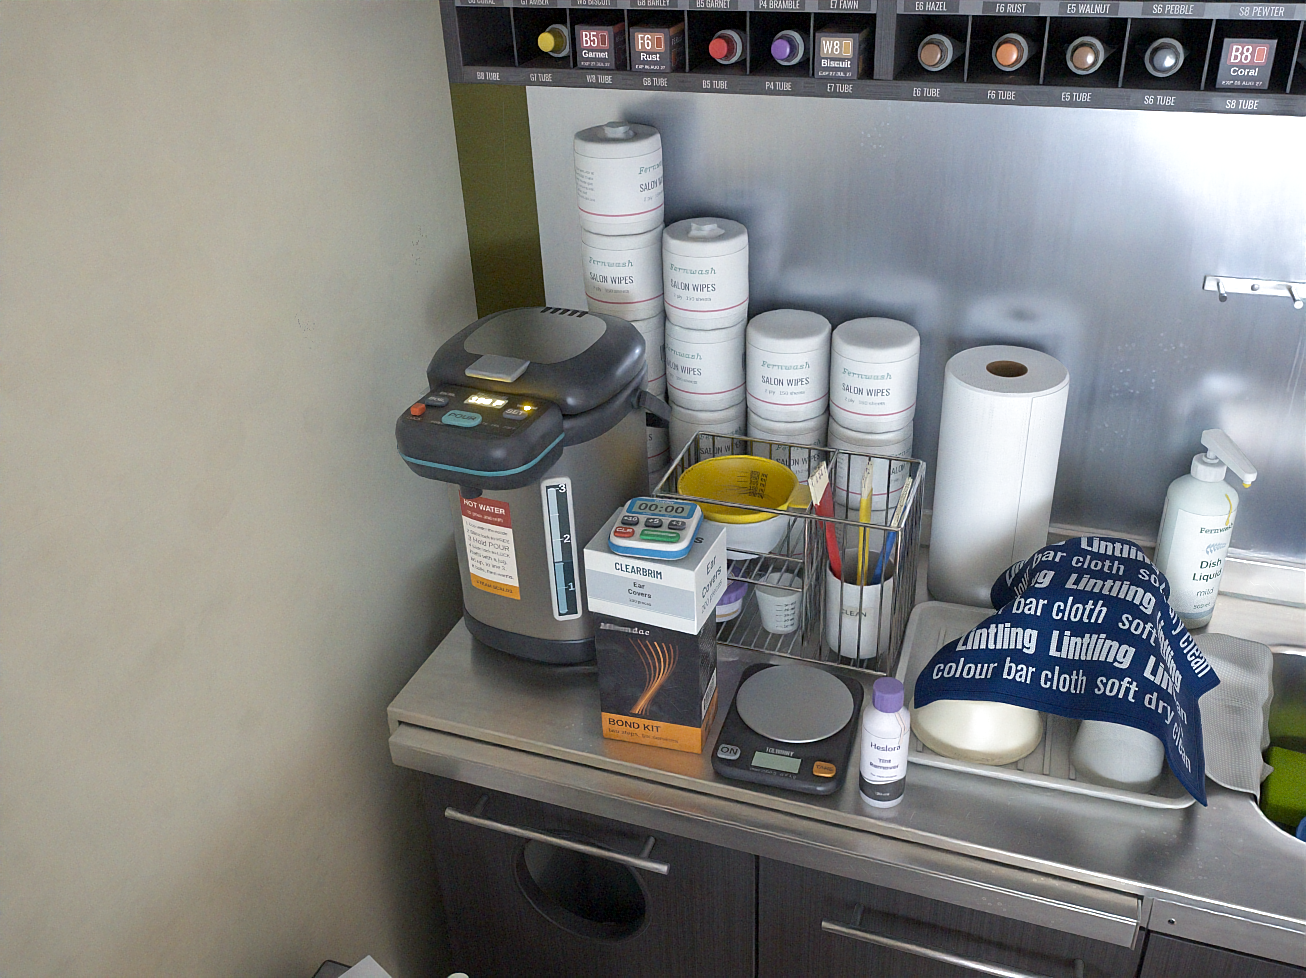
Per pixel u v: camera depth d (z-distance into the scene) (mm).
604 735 1204
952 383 1252
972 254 1296
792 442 1318
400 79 1322
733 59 1028
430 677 1300
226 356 1119
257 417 1174
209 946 1221
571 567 1216
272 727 1269
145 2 968
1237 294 1221
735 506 1212
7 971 975
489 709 1250
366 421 1355
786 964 1266
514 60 1098
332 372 1280
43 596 956
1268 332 1228
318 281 1235
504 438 1073
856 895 1180
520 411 1108
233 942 1258
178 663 1116
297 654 1293
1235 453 1213
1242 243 1196
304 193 1193
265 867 1293
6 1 849
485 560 1248
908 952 1193
